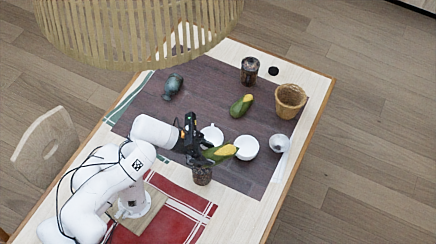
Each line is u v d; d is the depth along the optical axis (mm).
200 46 812
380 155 2790
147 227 1688
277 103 1925
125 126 1930
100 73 3037
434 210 2598
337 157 2767
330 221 2531
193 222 1709
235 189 1793
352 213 2564
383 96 3052
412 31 3425
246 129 1953
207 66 2139
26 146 1763
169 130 1406
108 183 1303
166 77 2090
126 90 2040
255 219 1729
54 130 1881
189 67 2130
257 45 3253
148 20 721
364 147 2817
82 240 1268
